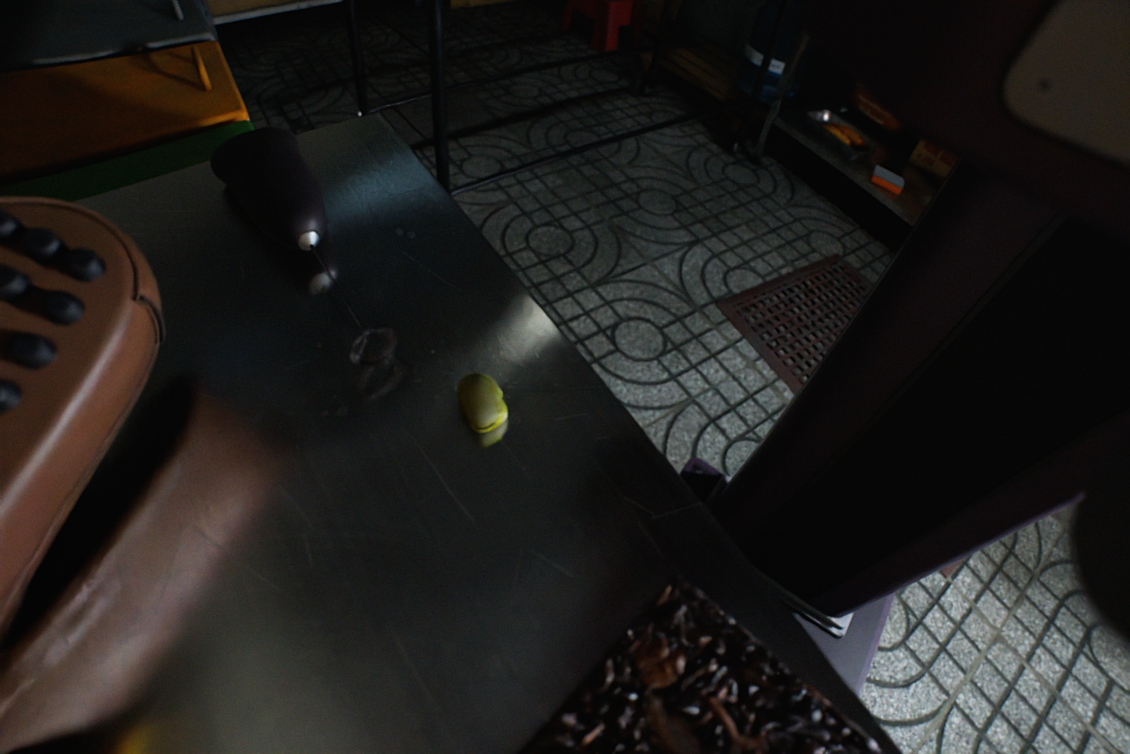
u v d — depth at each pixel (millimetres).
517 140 1811
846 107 1895
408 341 247
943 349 382
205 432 207
